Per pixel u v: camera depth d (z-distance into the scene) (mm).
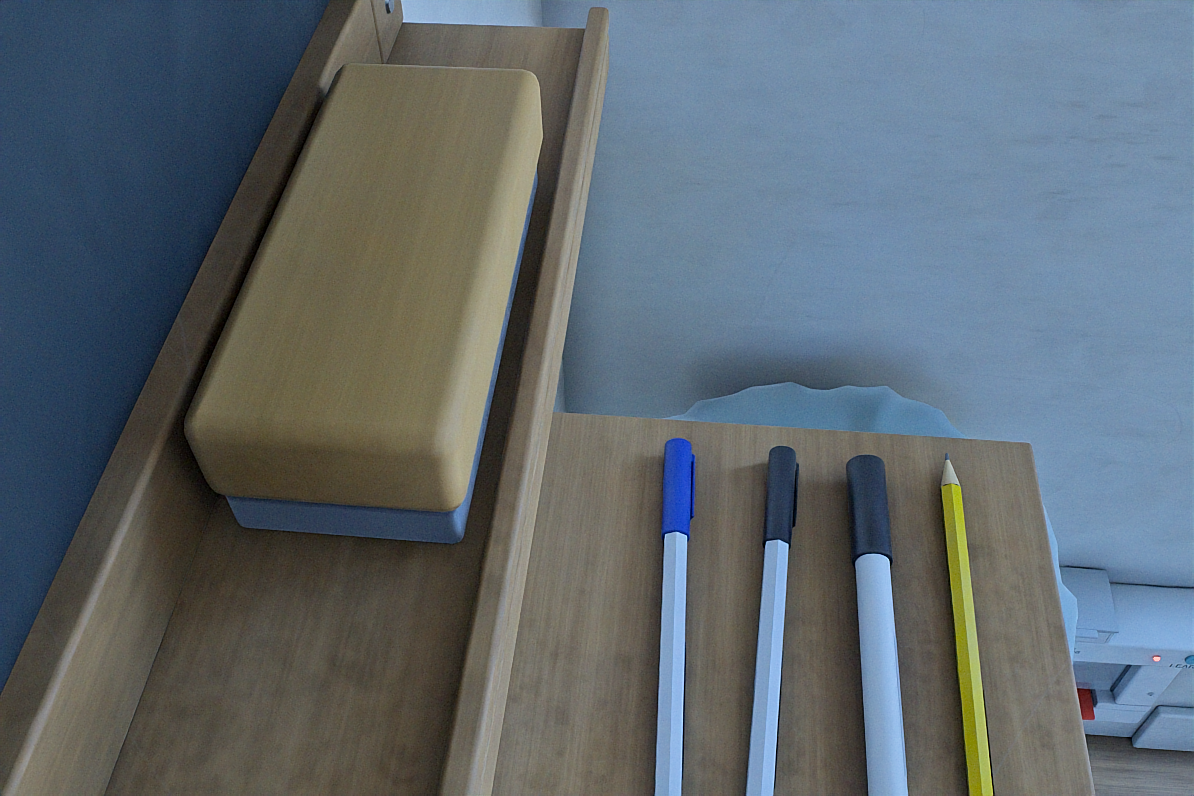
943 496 433
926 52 714
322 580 211
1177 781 1369
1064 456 1003
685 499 429
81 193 180
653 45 731
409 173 235
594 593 415
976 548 424
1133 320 871
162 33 203
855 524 418
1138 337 884
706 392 985
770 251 855
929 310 885
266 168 247
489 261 219
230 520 220
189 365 209
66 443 181
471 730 184
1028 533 428
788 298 890
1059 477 1027
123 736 189
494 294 220
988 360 920
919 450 455
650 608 410
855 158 782
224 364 201
